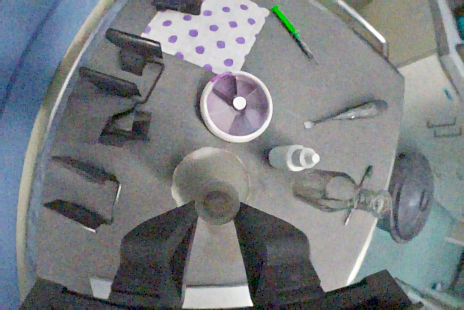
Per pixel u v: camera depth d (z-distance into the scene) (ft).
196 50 0.727
